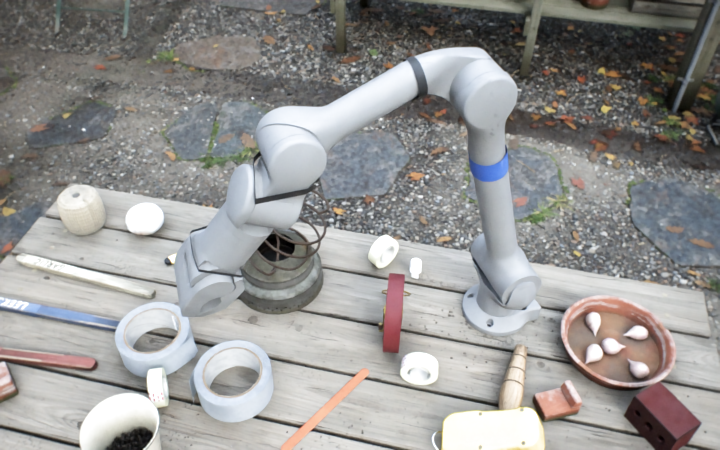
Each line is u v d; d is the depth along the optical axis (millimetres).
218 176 2616
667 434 880
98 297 1106
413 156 2701
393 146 2744
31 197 2523
